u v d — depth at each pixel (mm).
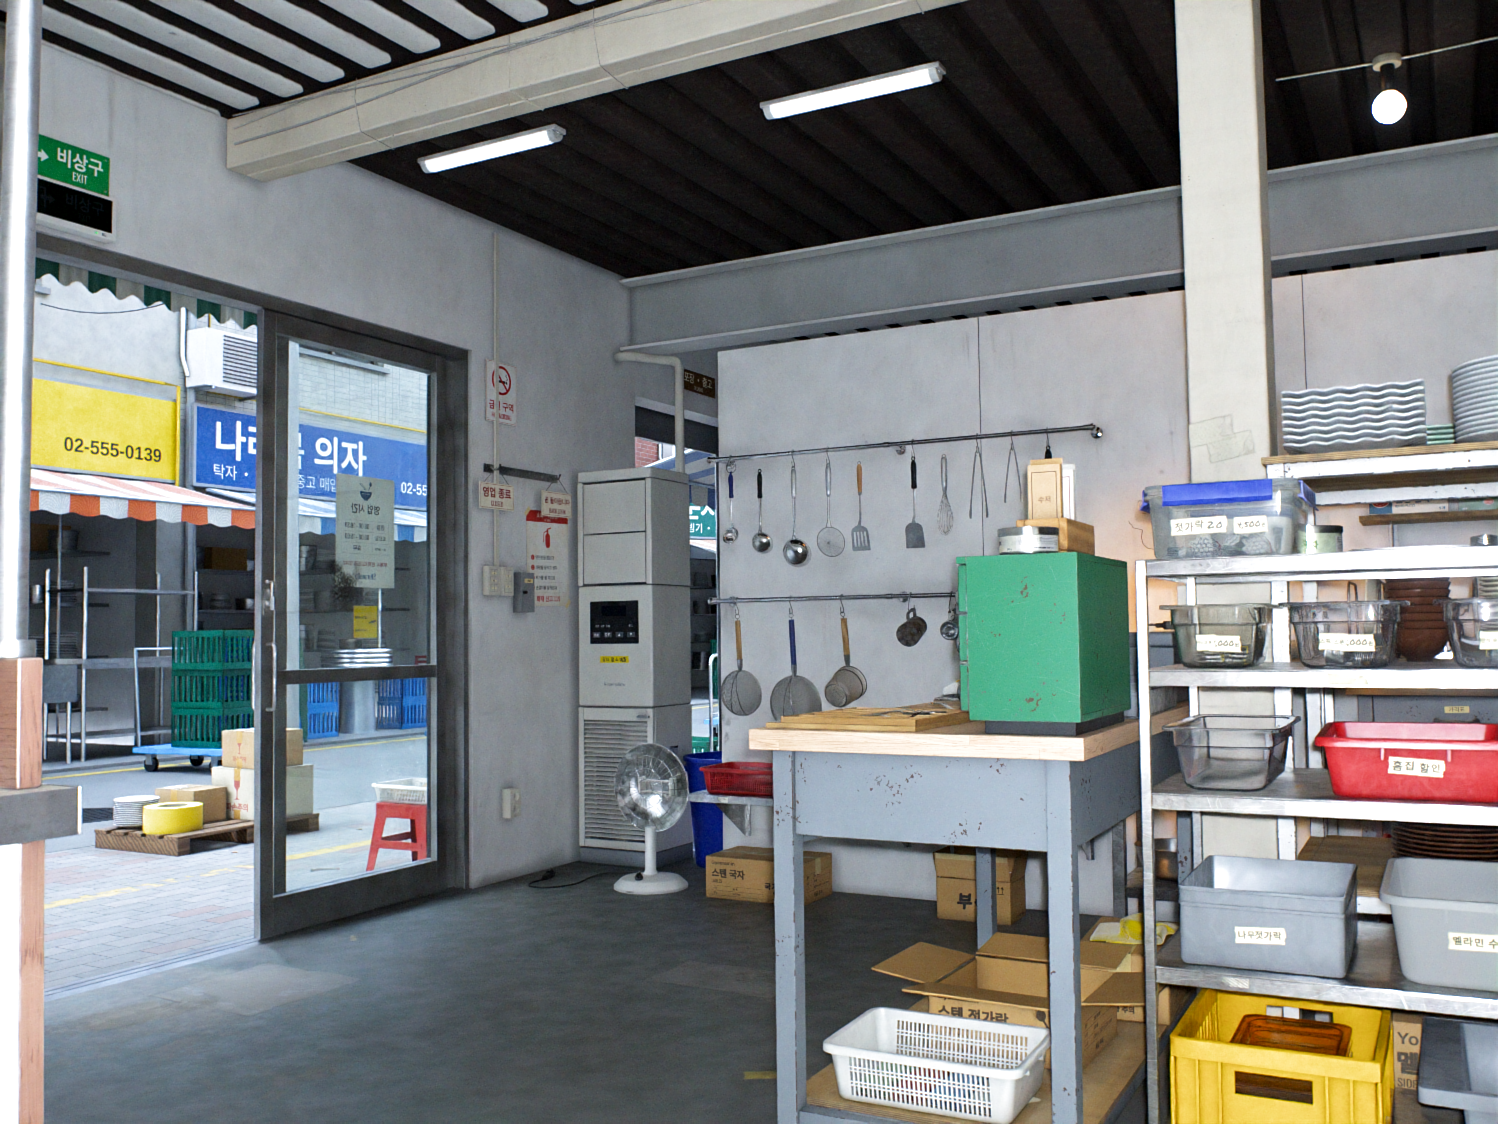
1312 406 2344
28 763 848
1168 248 5094
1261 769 2263
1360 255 4760
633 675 5643
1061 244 5303
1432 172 4649
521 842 5450
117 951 4164
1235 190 2695
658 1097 2808
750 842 5198
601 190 4987
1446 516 3870
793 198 5110
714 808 5509
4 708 850
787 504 5176
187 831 6131
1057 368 4668
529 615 5553
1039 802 2042
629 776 5294
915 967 2601
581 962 3983
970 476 4811
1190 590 2372
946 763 2118
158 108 4005
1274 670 1892
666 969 3889
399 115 3856
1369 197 4748
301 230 4504
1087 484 4600
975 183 5069
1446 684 1782
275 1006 3529
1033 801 2046
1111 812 2278
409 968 3929
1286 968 1896
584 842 5736
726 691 5278
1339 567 1854
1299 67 3943
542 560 5644
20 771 843
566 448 5828
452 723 5201
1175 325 4473
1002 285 5418
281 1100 2805
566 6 3598
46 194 3620
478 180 4856
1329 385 4227
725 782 4941
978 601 2089
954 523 4834
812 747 2194
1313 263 4862
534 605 5515
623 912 4698
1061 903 2011
